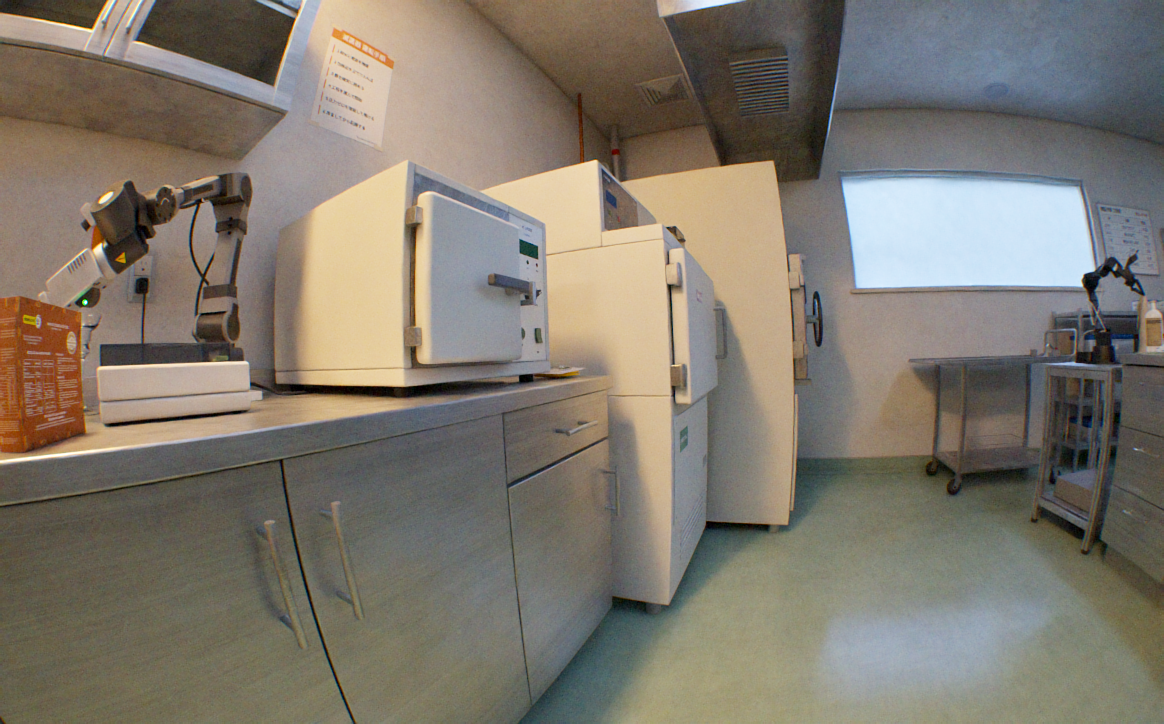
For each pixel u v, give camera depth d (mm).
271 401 620
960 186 2151
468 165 1677
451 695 550
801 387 2729
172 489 255
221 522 297
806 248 2673
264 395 760
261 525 338
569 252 1353
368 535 467
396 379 648
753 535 1849
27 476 115
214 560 281
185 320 703
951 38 1340
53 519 137
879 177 2450
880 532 1612
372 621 448
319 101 989
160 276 635
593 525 1091
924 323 2313
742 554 1670
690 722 768
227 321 598
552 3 1647
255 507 335
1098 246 1497
